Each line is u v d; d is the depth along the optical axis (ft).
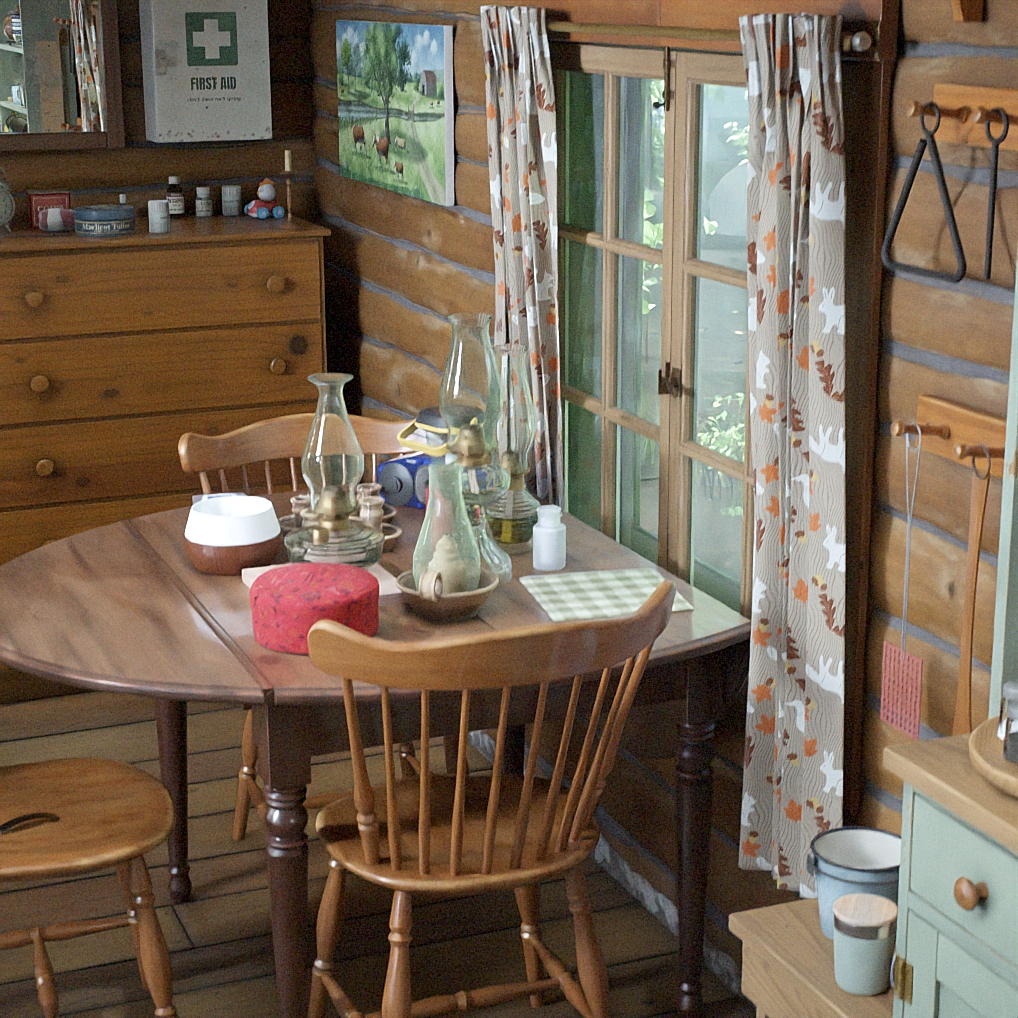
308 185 17.666
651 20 11.048
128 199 17.079
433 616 10.346
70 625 10.315
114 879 12.985
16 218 16.759
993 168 8.070
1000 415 8.609
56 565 11.371
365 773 9.430
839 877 8.921
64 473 15.890
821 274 9.206
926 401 8.990
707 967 11.794
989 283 8.642
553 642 9.012
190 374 16.086
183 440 12.696
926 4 8.823
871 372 9.439
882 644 9.686
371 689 9.391
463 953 11.968
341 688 9.392
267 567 11.075
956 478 8.977
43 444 15.771
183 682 9.467
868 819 9.973
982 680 8.976
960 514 8.967
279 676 9.538
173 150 17.133
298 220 16.812
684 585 10.931
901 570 9.456
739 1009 11.310
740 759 11.226
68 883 12.932
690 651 9.963
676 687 10.558
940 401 8.906
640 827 12.551
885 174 9.210
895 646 9.134
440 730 10.084
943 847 7.398
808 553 9.675
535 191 12.247
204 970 11.790
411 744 13.739
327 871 13.079
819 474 9.487
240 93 16.747
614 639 9.230
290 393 16.445
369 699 9.373
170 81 16.505
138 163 17.032
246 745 13.260
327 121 17.171
